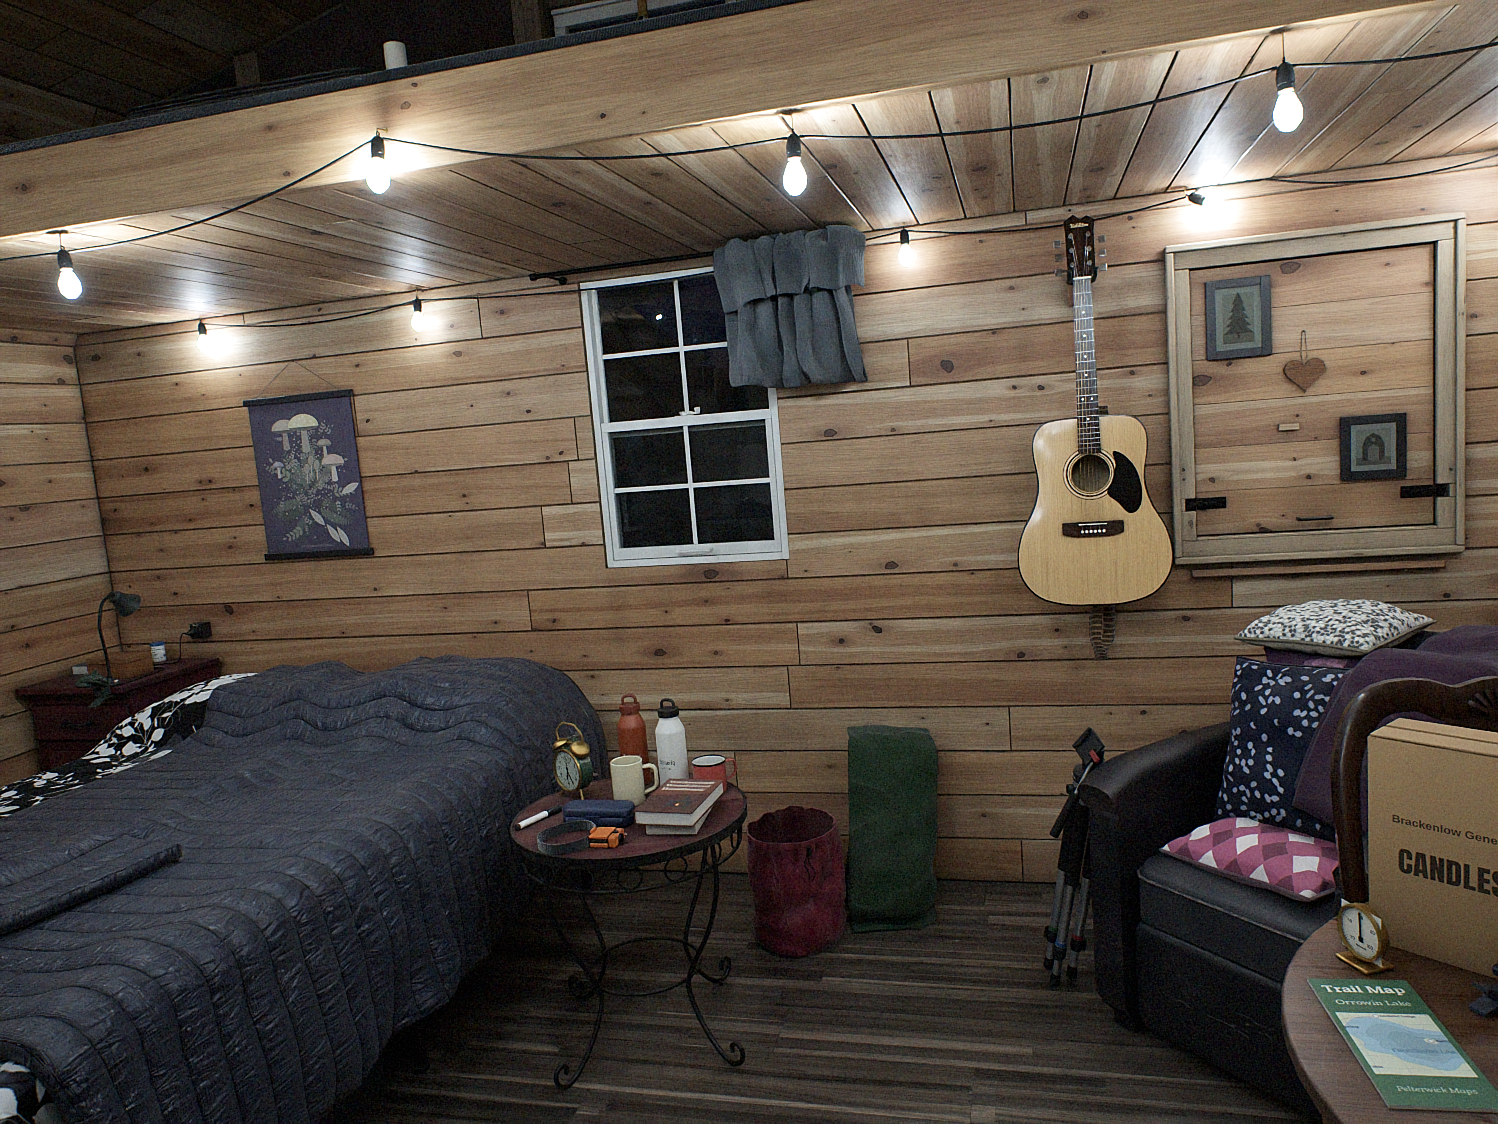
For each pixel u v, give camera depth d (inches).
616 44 73.30
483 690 115.63
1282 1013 45.94
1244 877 83.16
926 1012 99.90
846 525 124.93
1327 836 83.12
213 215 87.76
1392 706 60.07
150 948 67.30
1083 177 100.77
